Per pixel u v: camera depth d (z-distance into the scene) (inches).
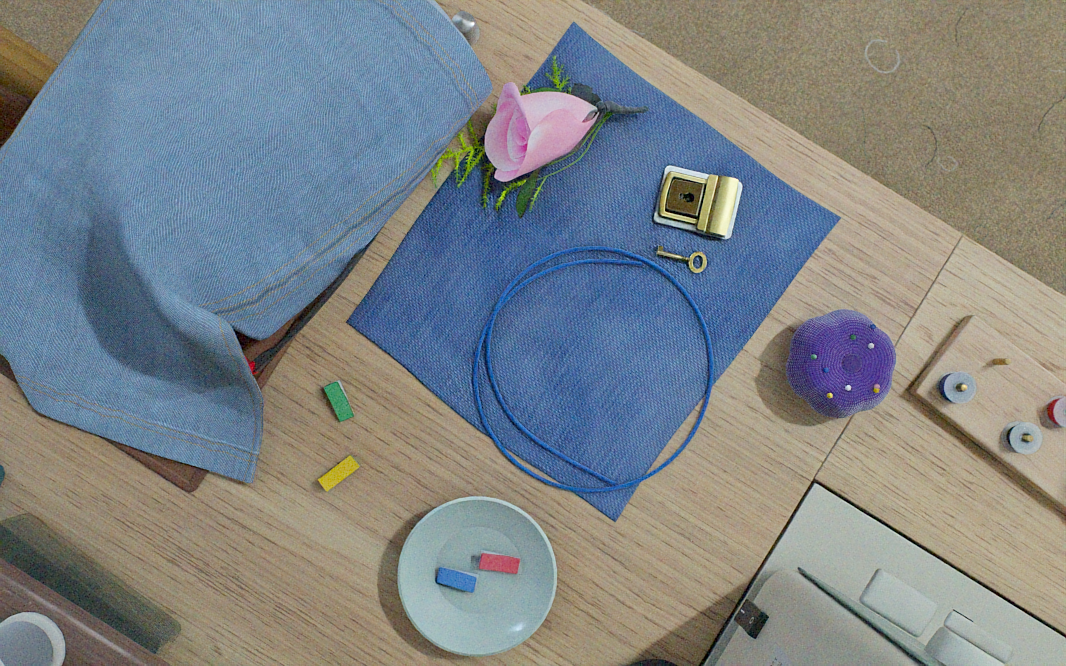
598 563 22.59
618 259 22.78
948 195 52.60
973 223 52.55
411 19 22.26
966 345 22.30
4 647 14.04
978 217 52.56
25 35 52.79
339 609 22.54
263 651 22.51
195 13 22.14
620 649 22.52
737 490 22.65
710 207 22.57
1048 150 52.69
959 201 52.59
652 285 22.72
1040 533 22.63
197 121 21.06
